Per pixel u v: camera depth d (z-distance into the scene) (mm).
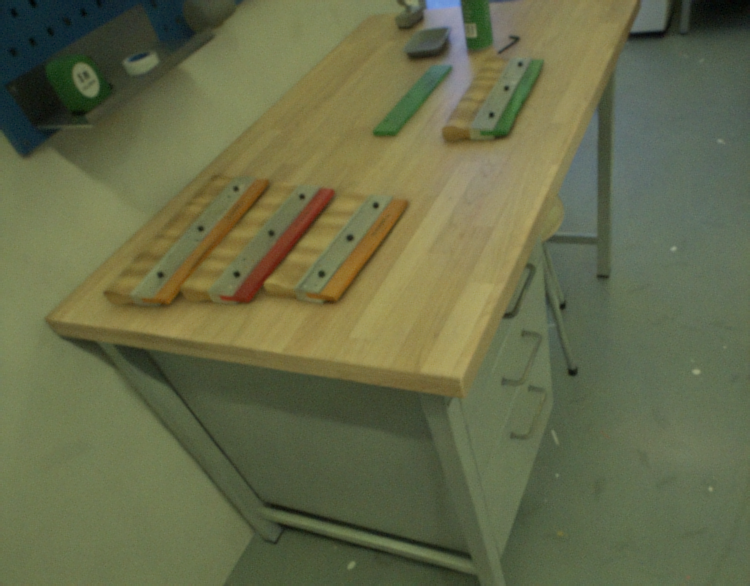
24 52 899
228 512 1518
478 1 1309
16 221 947
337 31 1606
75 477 1113
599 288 2000
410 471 1109
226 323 892
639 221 2191
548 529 1474
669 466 1523
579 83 1180
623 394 1697
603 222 1873
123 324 941
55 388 1050
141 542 1279
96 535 1174
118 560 1232
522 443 1285
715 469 1493
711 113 2579
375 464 1136
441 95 1266
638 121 2651
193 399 1197
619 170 2430
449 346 770
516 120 1131
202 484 1418
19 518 1029
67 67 877
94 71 919
